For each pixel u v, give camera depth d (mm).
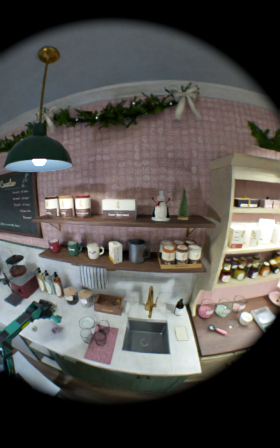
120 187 924
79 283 1156
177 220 722
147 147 832
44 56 398
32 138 407
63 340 672
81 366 653
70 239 1099
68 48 394
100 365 515
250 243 581
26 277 1080
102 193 962
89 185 974
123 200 770
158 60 483
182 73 553
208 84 583
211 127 697
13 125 1018
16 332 431
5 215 1245
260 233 555
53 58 427
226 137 683
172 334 688
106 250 1010
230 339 515
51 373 813
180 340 620
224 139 690
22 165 565
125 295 1066
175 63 483
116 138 867
